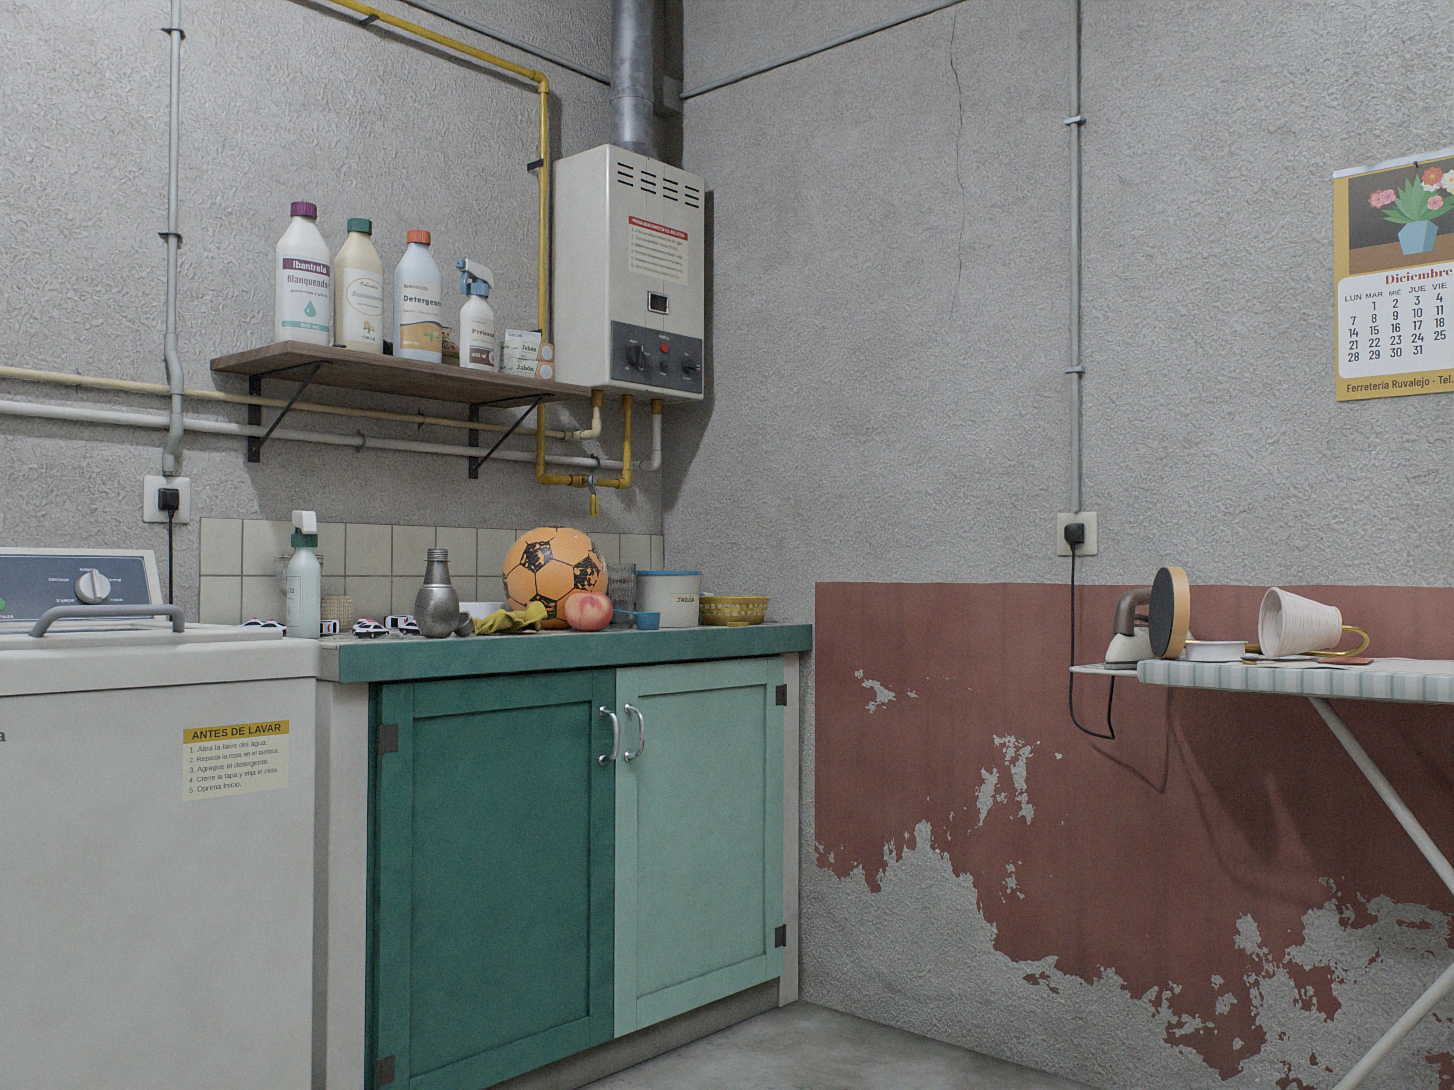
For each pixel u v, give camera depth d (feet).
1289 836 7.100
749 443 9.926
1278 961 7.126
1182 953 7.498
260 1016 5.568
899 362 8.975
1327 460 7.009
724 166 10.175
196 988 5.352
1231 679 6.110
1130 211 7.824
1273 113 7.250
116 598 6.755
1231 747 7.330
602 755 7.861
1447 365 6.604
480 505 9.154
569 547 8.191
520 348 8.335
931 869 8.700
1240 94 7.380
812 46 9.505
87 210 7.105
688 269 9.896
